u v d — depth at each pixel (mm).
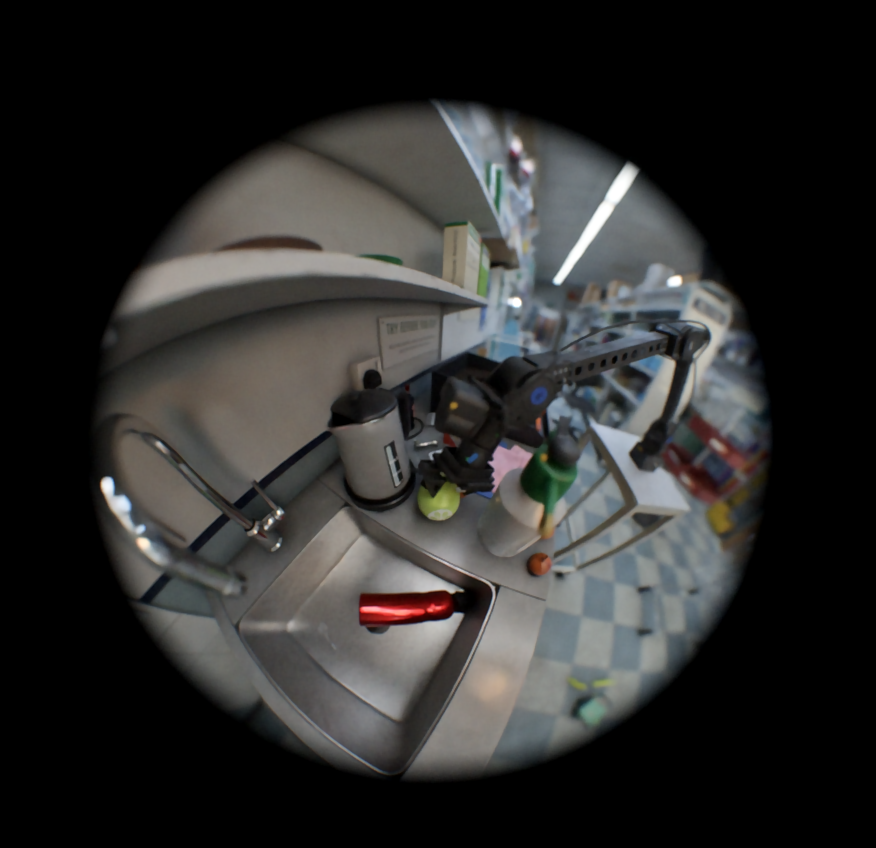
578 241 1747
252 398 232
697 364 567
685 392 738
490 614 217
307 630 251
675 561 641
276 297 132
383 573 393
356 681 183
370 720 106
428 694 163
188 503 150
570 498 1335
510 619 205
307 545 291
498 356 1894
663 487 335
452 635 281
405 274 174
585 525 1118
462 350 1112
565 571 748
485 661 157
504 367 225
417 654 246
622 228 868
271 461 300
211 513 190
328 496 387
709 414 1197
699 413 1317
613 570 792
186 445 143
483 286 499
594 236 1382
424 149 98
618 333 1824
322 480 421
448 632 287
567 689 320
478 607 275
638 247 1017
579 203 852
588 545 986
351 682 180
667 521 317
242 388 210
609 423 1693
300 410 334
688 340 116
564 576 825
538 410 205
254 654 112
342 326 345
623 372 1621
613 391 1830
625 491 375
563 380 190
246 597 180
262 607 191
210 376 156
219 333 145
